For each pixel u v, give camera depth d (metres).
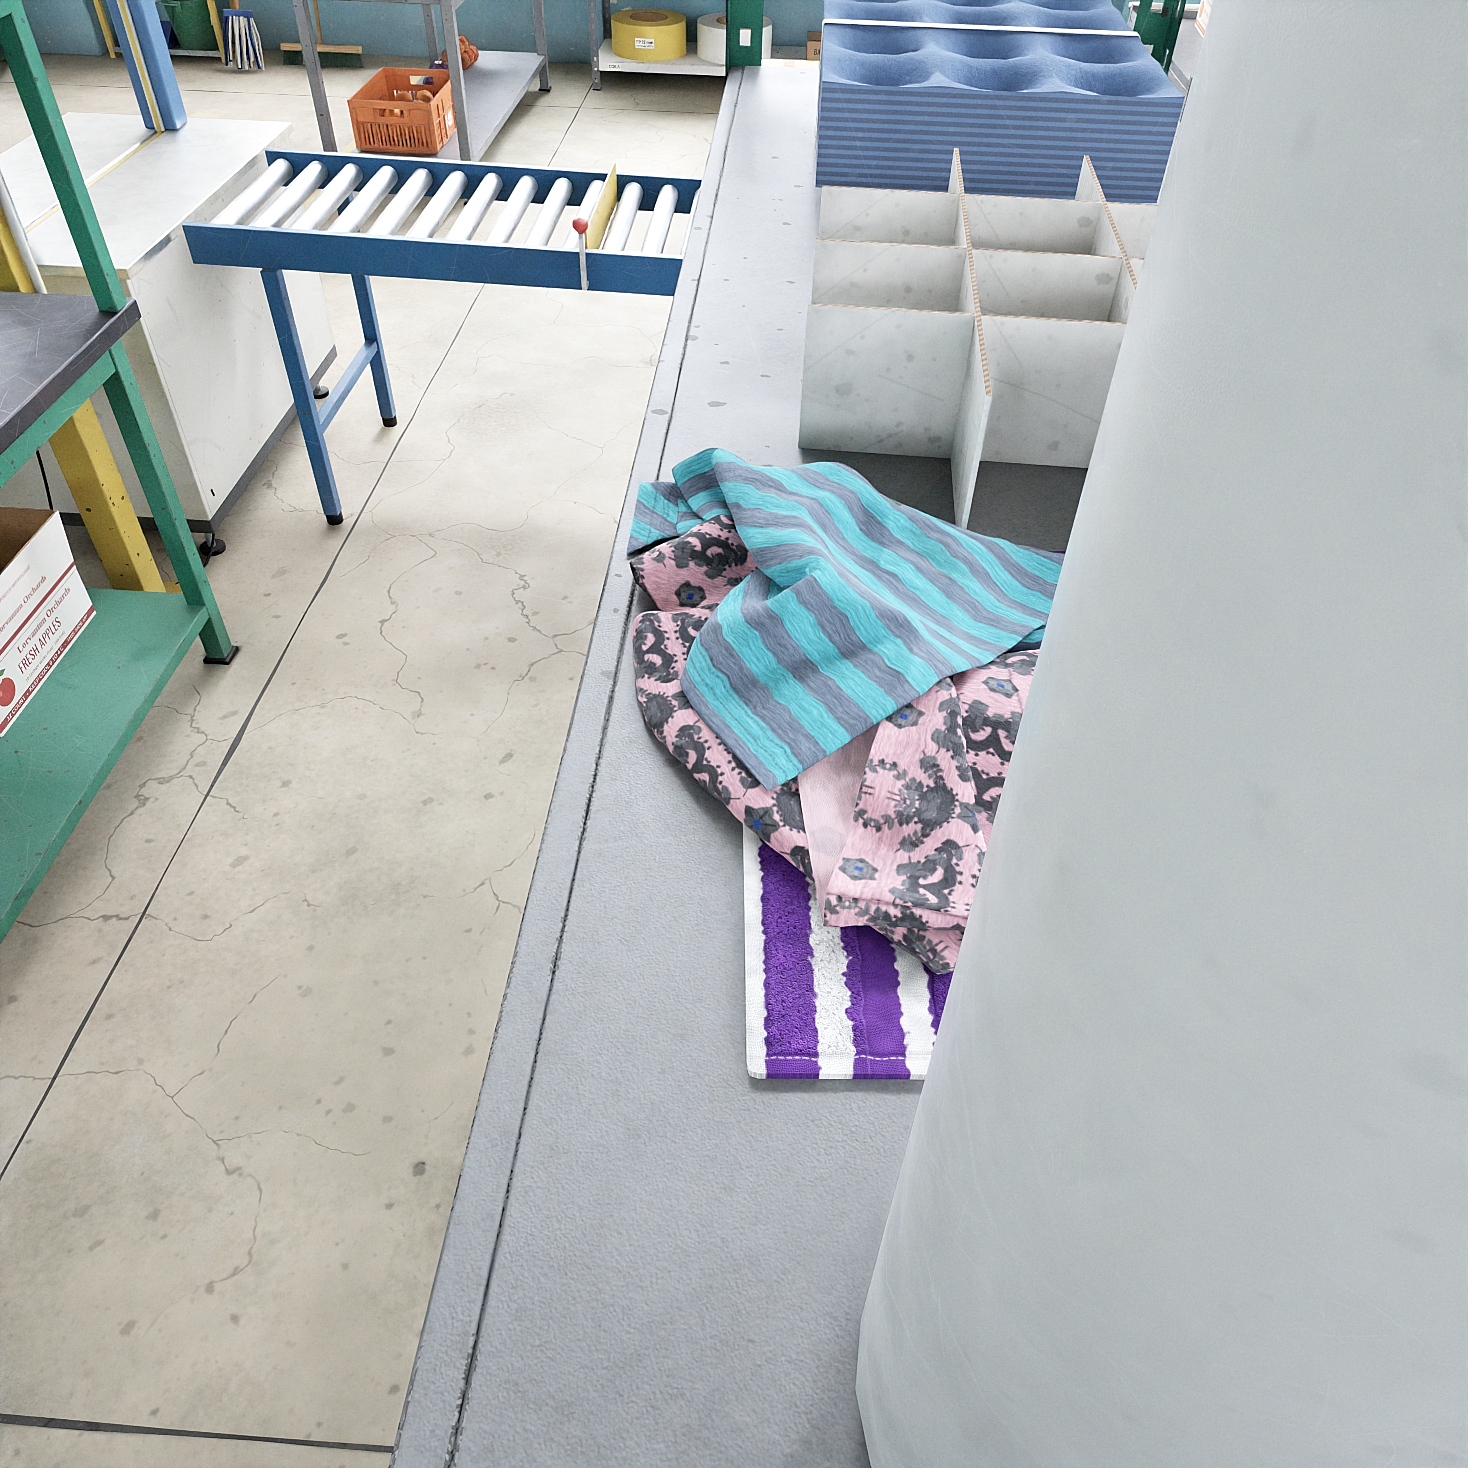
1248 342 0.095
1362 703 0.093
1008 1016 0.167
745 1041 0.411
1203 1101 0.130
